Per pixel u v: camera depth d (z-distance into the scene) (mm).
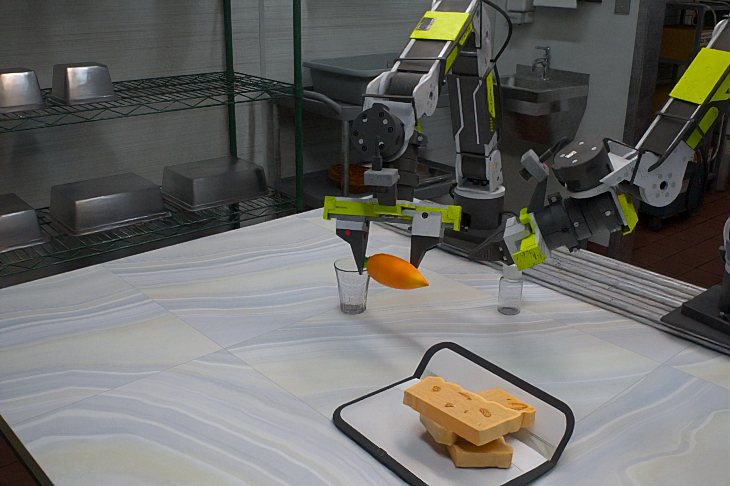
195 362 1002
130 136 2567
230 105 2750
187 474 781
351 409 883
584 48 3240
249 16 2732
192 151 2737
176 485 764
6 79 1927
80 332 1076
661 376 982
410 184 1001
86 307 1154
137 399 914
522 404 831
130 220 2268
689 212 4040
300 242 1436
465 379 917
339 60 2948
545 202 3588
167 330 1087
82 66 2055
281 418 882
